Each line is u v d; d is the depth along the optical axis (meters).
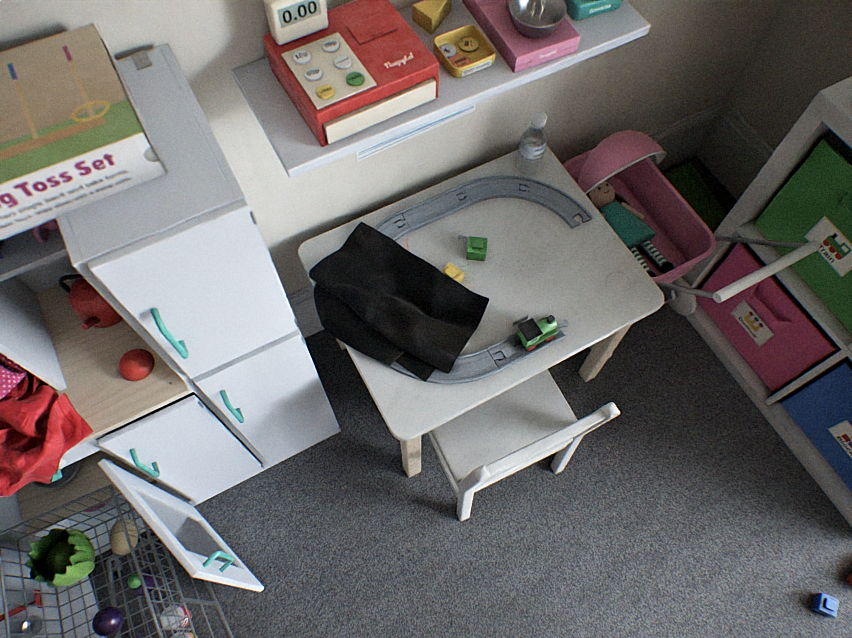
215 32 0.889
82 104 0.704
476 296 1.286
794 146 1.228
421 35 0.988
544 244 1.346
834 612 1.441
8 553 1.441
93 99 0.707
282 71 0.883
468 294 1.282
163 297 0.798
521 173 1.426
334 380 1.690
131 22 0.820
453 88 0.941
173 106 0.797
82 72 0.725
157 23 0.838
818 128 1.176
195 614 1.440
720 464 1.613
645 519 1.550
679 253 1.593
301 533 1.520
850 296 1.301
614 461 1.611
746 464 1.614
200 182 0.747
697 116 1.845
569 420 1.376
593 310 1.280
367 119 0.882
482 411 1.381
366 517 1.539
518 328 1.259
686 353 1.745
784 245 1.306
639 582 1.488
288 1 0.833
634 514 1.555
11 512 1.252
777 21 1.606
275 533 1.519
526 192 1.394
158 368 1.038
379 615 1.446
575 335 1.255
